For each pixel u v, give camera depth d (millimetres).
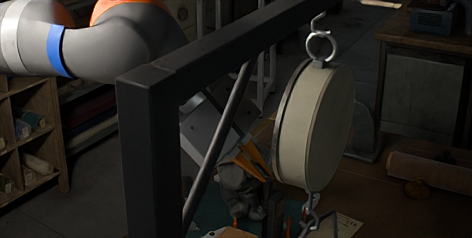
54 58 776
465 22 2858
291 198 1507
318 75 534
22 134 2723
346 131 604
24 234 2613
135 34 726
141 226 324
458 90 2786
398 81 3008
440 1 2877
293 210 1447
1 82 2604
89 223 2708
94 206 2859
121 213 2791
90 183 3089
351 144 1757
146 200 315
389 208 1411
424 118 2947
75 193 2987
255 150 814
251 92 4292
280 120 521
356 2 6894
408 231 1302
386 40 2947
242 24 400
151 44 740
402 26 3064
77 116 3304
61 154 2932
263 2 3598
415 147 1724
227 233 1242
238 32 381
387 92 3066
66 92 3191
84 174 3188
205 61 338
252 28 389
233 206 1402
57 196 2958
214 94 807
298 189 1549
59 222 2717
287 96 527
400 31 2974
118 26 728
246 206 1399
